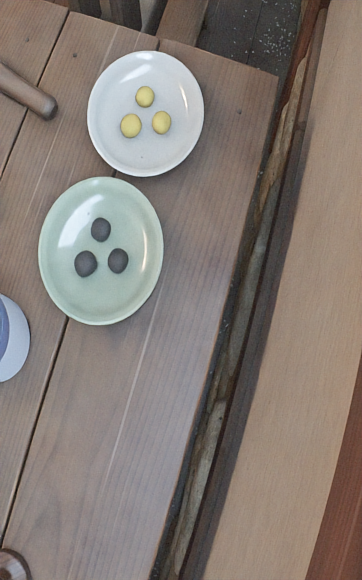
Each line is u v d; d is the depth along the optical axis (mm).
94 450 535
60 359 568
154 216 596
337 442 239
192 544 643
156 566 1141
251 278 872
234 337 856
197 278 603
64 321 584
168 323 585
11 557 473
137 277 588
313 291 423
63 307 560
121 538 501
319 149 612
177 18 1507
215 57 703
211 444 784
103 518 508
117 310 567
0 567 464
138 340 578
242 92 686
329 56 735
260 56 1641
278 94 1596
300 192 701
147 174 613
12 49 707
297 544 241
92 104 646
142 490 520
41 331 579
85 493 517
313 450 277
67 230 606
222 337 1351
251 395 637
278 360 505
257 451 465
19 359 540
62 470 525
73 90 685
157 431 544
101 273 594
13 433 537
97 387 559
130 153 640
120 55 703
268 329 657
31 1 735
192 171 648
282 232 788
